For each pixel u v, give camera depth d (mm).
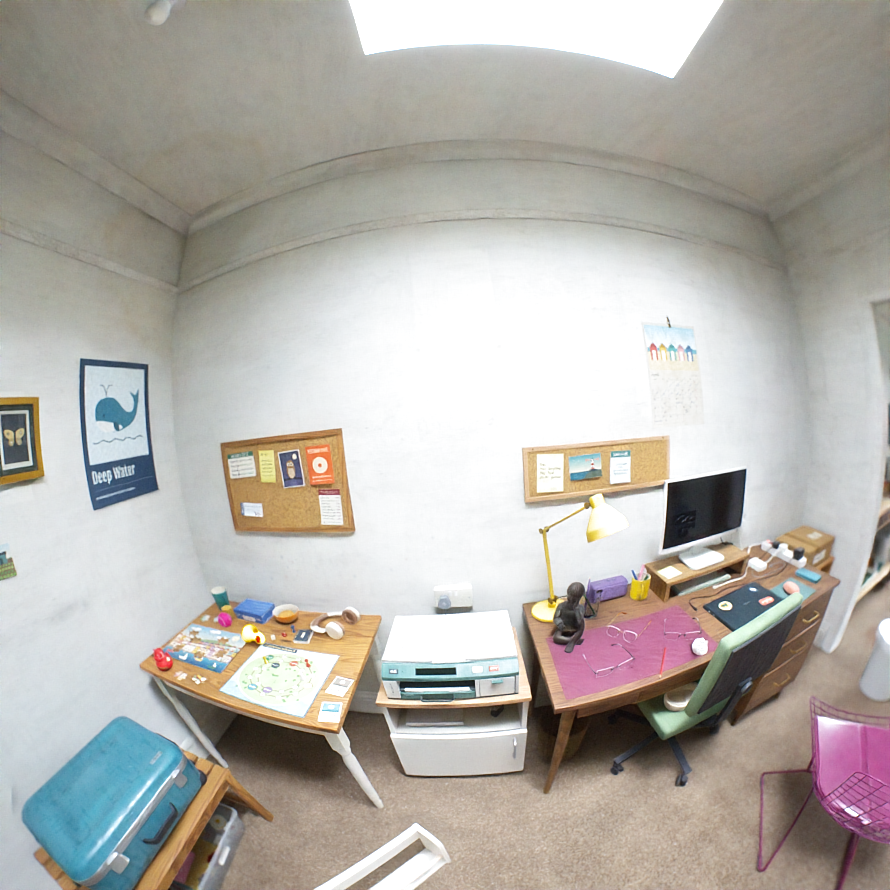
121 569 814
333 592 1329
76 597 544
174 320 1221
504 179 1131
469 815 714
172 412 1269
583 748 996
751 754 550
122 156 461
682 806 489
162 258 1028
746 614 753
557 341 1206
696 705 567
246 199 1130
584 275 1173
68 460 621
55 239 385
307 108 682
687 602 995
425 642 1017
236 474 1274
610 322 1191
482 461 1257
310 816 641
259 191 1114
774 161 620
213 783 471
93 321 695
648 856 340
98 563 698
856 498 815
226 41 254
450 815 719
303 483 1268
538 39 451
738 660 521
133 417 992
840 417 933
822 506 1085
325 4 245
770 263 1087
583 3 356
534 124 906
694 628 829
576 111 780
